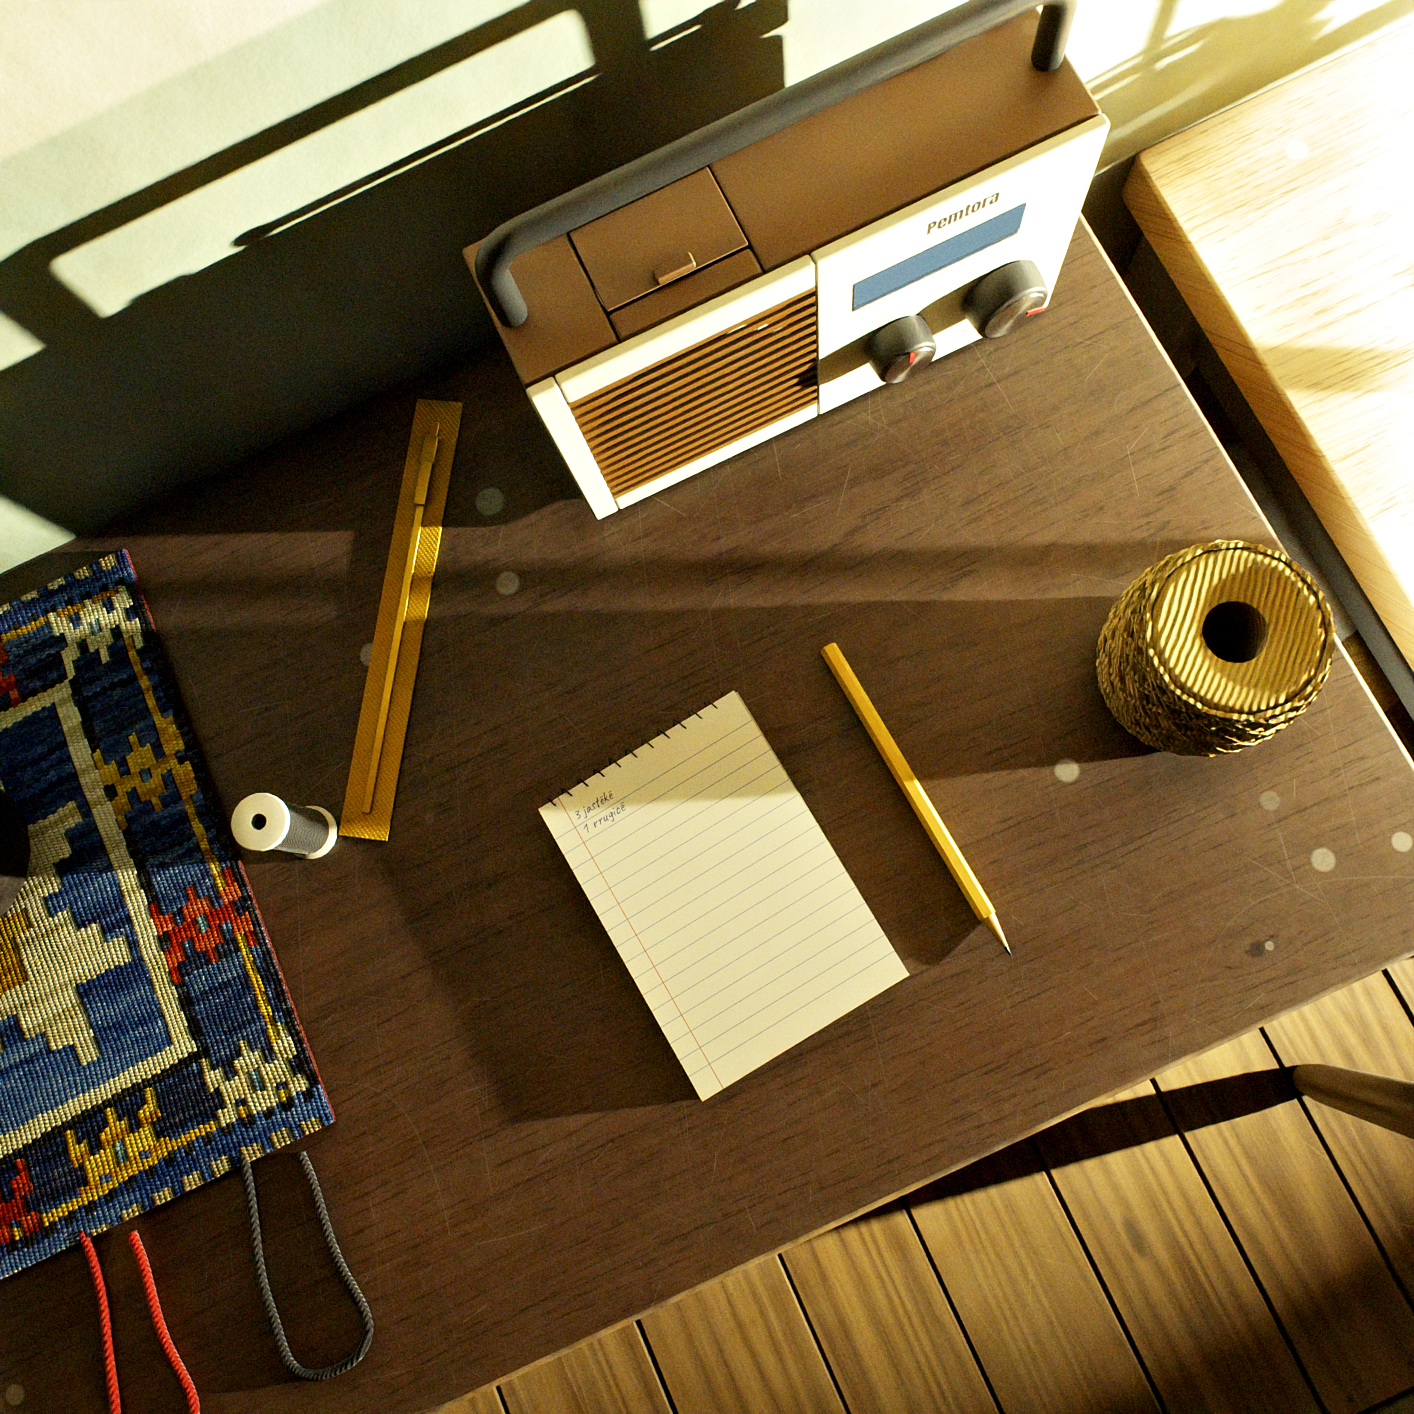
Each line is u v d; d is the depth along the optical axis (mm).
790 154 467
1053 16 435
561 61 469
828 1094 533
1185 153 730
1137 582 505
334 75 428
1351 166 718
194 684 599
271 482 616
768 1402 1355
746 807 553
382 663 590
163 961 570
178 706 594
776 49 515
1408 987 1371
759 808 552
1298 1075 1342
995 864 545
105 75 389
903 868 549
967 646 565
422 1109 549
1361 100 725
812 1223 524
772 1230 525
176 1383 537
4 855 567
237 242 481
